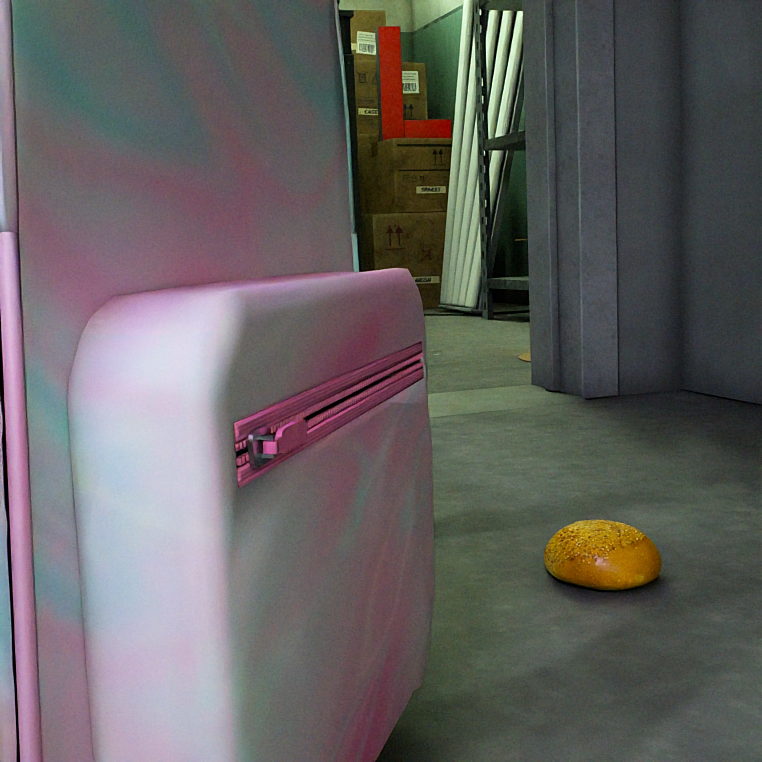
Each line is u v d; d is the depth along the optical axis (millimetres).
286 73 412
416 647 459
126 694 274
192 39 330
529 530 807
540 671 543
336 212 487
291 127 420
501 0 2836
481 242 3007
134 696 274
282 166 413
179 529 263
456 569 718
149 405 261
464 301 3206
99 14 279
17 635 251
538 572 705
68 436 268
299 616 309
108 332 273
